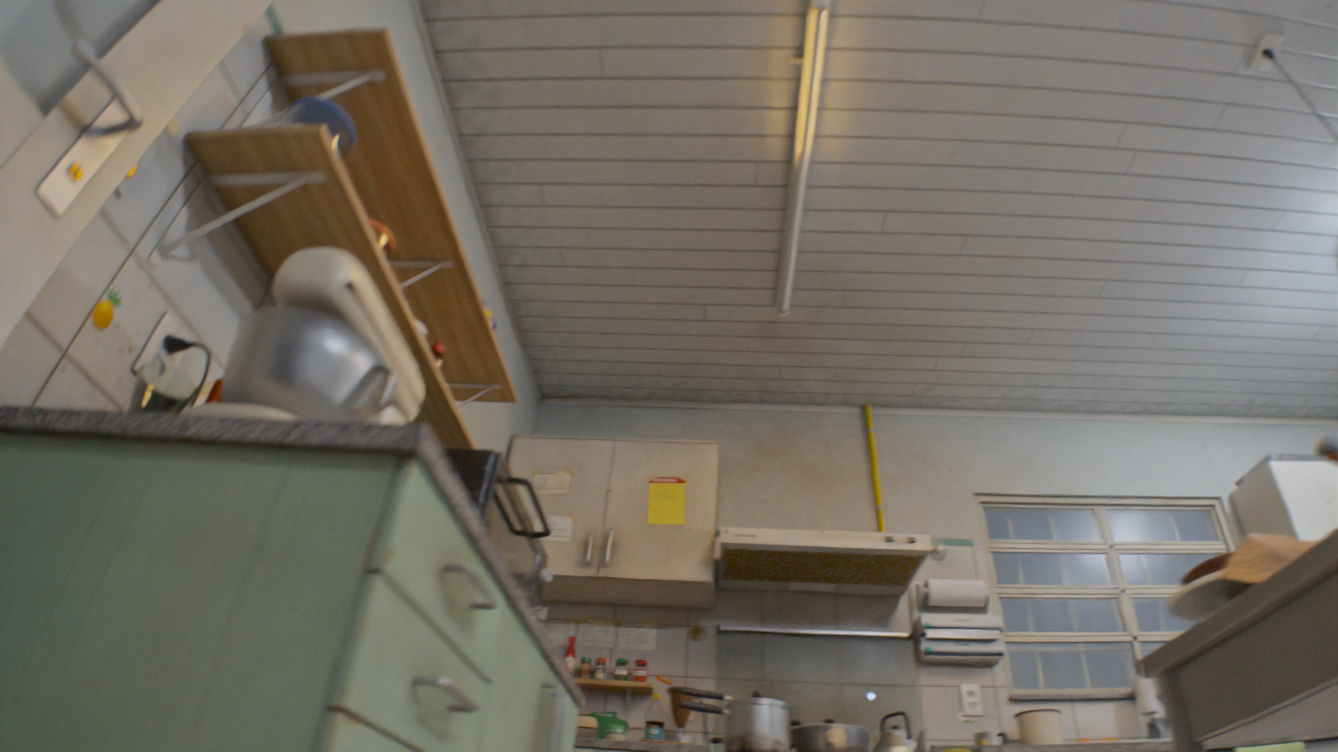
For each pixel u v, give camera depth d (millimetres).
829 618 2862
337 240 1294
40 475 748
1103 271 2665
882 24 1977
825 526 3101
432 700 806
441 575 832
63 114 735
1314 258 2509
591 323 3090
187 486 737
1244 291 2683
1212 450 3251
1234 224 2425
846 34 2009
